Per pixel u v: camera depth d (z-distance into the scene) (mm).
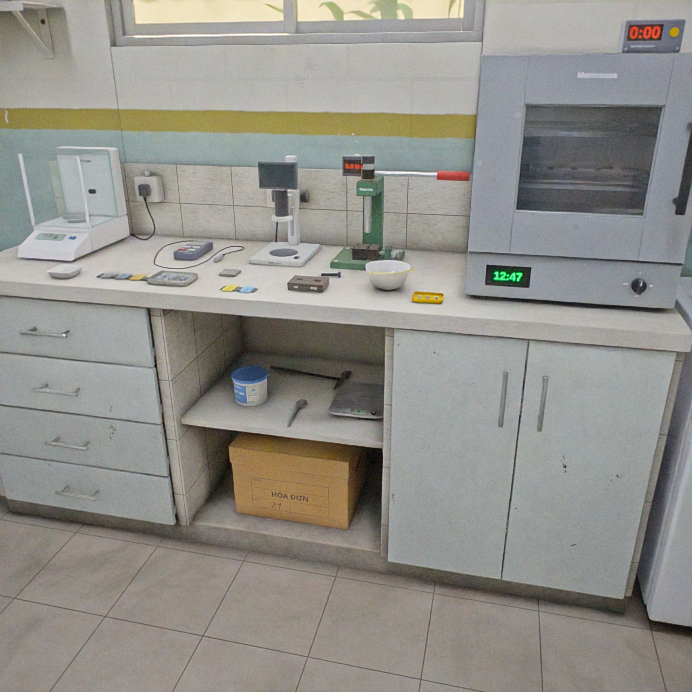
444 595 1898
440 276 1851
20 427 2049
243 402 2009
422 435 1717
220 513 2126
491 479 1720
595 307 1608
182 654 1710
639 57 1355
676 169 1420
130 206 2299
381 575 1974
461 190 2012
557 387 1577
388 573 1980
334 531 2041
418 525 1834
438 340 1602
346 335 2287
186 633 1774
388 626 1793
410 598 1888
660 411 1540
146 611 1846
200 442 2098
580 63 1384
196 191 2219
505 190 1520
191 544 2105
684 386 1628
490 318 1540
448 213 2049
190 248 2048
